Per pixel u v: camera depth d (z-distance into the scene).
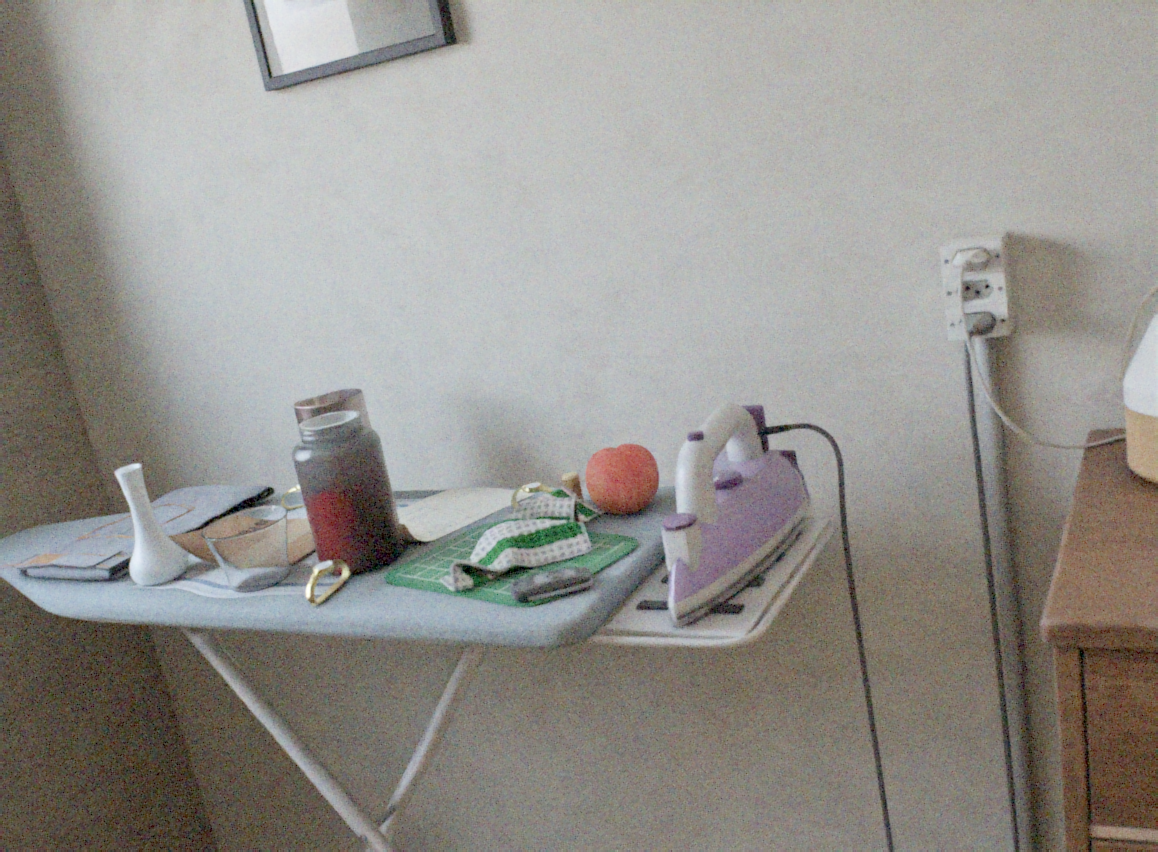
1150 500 0.936
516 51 1.328
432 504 1.417
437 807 1.818
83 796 1.893
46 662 1.844
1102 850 0.818
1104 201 1.087
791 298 1.266
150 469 1.883
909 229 1.183
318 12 1.418
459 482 1.581
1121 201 1.080
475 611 1.055
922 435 1.246
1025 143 1.104
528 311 1.436
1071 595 0.801
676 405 1.378
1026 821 1.314
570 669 1.594
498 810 1.754
